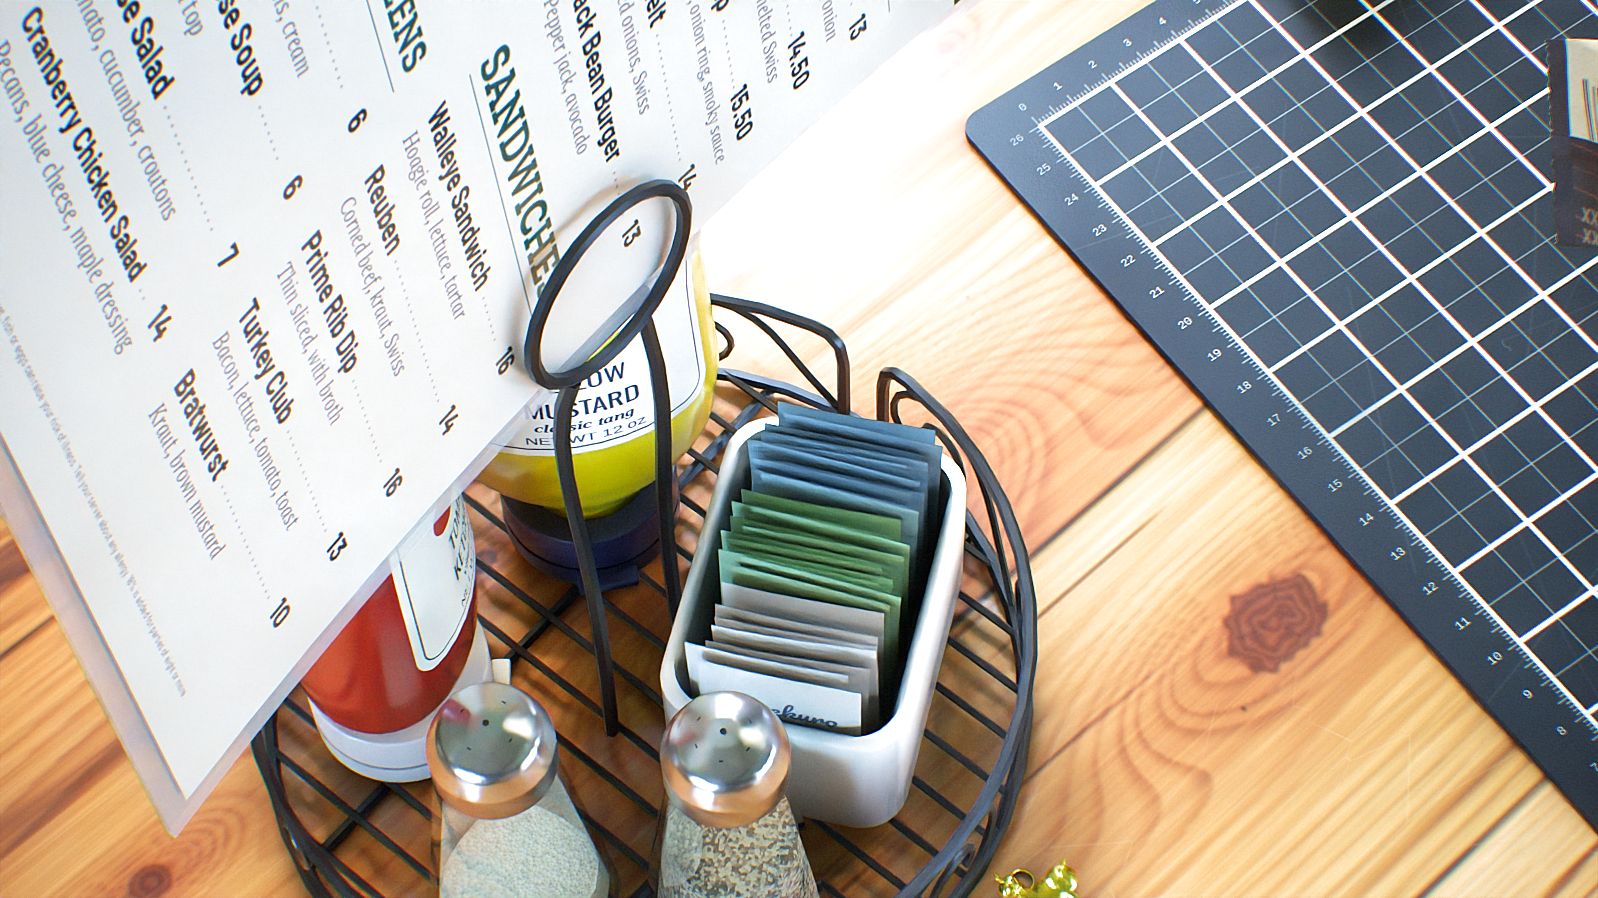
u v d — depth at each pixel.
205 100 0.583
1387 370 0.947
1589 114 0.869
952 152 0.989
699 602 0.859
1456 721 0.898
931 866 0.834
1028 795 0.890
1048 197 0.977
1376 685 0.903
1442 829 0.883
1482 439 0.936
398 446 0.696
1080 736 0.898
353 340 0.661
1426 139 0.984
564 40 0.669
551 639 0.914
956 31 1.010
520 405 0.730
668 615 0.917
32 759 0.900
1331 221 0.971
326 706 0.830
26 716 0.906
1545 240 0.967
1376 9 1.007
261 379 0.640
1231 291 0.960
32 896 0.881
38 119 0.547
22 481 0.591
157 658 0.652
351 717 0.830
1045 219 0.973
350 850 0.886
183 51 0.572
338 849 0.886
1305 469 0.932
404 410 0.691
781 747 0.779
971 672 0.907
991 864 0.880
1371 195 0.975
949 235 0.975
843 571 0.839
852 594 0.837
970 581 0.921
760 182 0.985
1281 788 0.889
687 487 0.936
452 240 0.674
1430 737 0.896
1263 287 0.961
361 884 0.875
